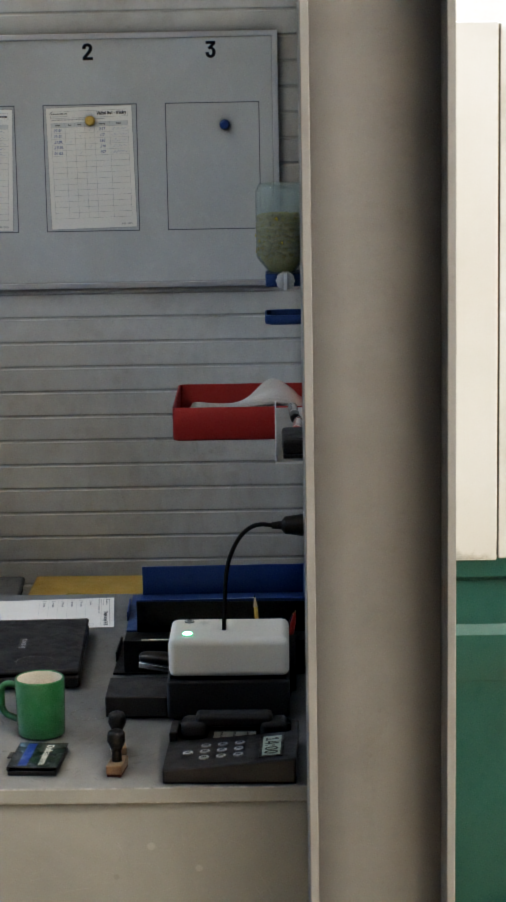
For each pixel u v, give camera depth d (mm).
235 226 4985
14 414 5096
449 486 2669
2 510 5144
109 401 5087
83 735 3231
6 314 5047
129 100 4928
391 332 2727
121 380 5077
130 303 5039
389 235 2702
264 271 5006
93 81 4919
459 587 4019
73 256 5002
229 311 5041
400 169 2685
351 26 2649
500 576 4002
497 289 2970
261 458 5113
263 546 5157
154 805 3012
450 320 2627
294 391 4319
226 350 5060
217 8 4900
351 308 2721
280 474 5120
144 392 5083
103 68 4913
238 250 4997
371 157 2682
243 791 2996
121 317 5049
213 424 4171
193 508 5139
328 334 2728
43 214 4983
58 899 3042
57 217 4983
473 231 2953
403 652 2814
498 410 3009
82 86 4922
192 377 5074
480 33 2898
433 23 2648
